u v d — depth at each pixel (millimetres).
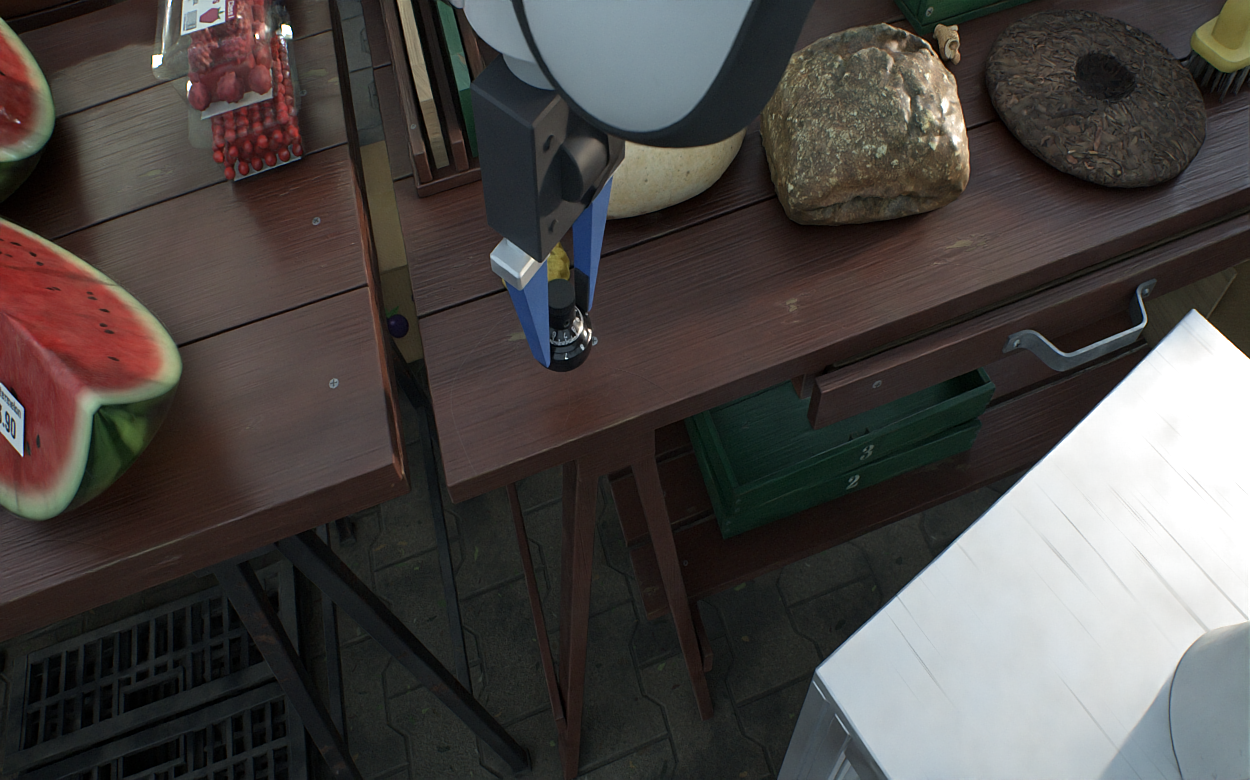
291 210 662
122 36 795
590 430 594
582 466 646
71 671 1386
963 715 538
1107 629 558
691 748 1268
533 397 611
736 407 1169
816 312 634
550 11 225
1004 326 652
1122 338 660
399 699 1332
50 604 526
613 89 232
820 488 1122
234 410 571
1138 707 532
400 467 562
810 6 212
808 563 1401
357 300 613
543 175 409
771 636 1345
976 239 659
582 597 836
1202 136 679
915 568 1387
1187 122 683
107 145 717
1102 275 667
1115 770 514
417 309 659
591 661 1342
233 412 570
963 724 535
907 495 1159
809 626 1350
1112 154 669
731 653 1336
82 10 839
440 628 1386
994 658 554
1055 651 554
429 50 753
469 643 1370
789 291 645
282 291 621
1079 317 684
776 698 1297
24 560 524
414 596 1416
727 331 630
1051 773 517
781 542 1135
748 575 1118
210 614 1358
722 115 236
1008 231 661
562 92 246
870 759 536
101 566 520
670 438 1226
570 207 450
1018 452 1181
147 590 1451
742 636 1348
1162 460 616
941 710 540
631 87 229
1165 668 542
